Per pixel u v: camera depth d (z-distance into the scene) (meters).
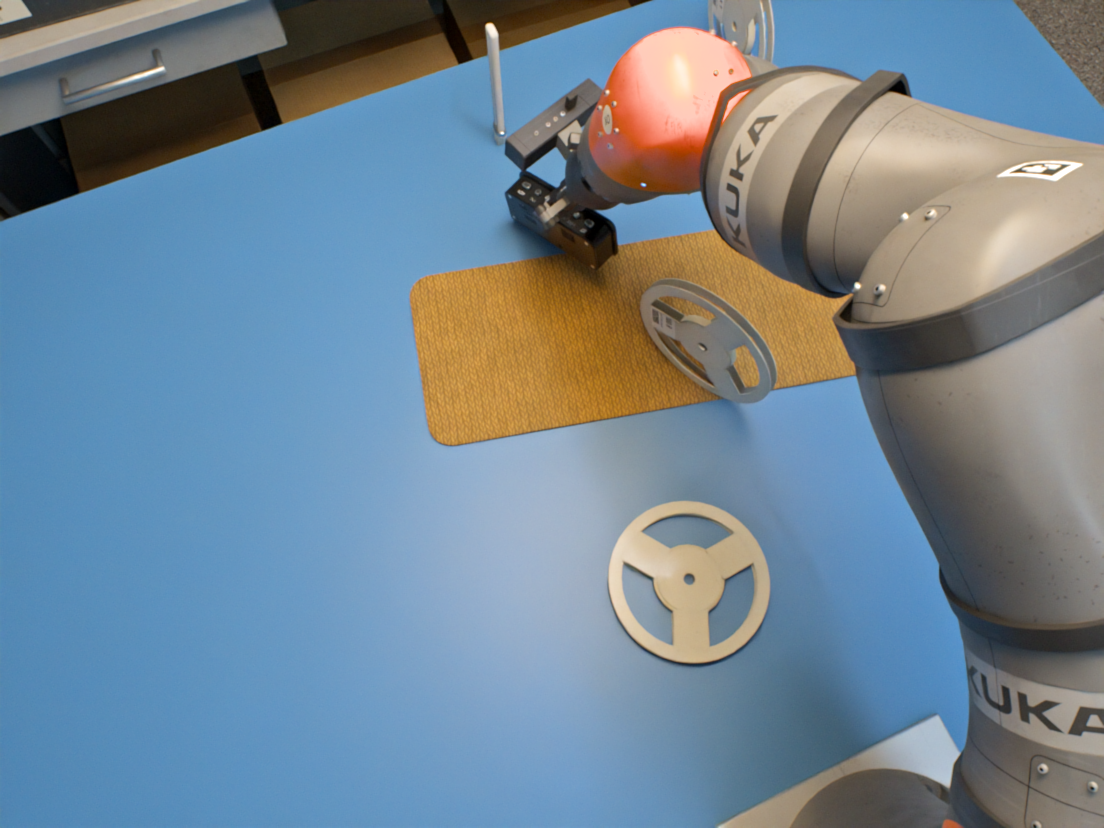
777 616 0.921
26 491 0.965
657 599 0.927
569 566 0.939
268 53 1.557
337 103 1.516
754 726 0.881
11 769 0.859
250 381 1.016
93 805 0.848
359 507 0.962
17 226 1.093
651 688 0.894
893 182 0.488
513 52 1.202
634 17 1.228
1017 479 0.365
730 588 0.932
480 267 1.070
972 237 0.360
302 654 0.903
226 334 1.039
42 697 0.885
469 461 0.982
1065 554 0.373
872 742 0.876
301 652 0.904
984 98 1.180
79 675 0.893
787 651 0.908
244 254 1.080
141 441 0.988
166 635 0.909
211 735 0.873
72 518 0.954
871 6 1.240
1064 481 0.361
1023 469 0.362
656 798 0.855
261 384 1.015
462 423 0.995
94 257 1.077
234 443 0.988
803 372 1.022
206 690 0.889
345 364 1.025
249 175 1.123
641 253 1.080
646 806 0.852
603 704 0.887
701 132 0.654
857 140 0.495
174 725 0.876
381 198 1.112
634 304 1.053
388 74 1.540
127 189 1.114
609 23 1.223
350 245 1.086
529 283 1.063
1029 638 0.399
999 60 1.205
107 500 0.962
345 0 1.605
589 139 0.770
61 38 0.975
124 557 0.939
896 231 0.405
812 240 0.517
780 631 0.916
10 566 0.934
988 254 0.353
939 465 0.385
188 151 1.537
